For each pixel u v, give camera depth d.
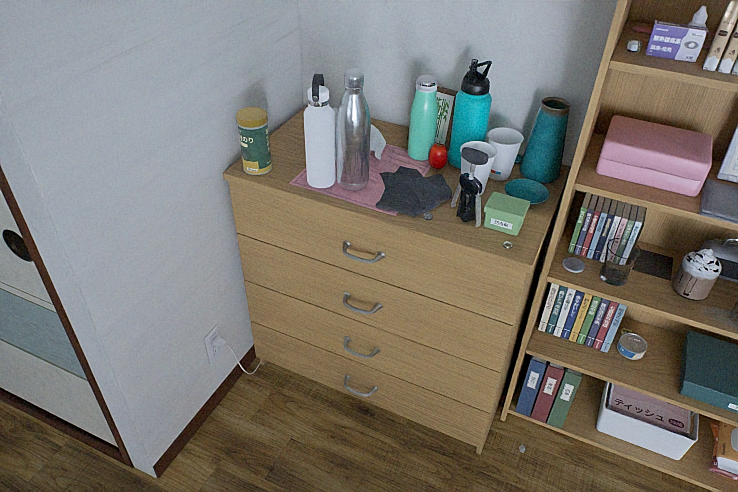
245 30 1.490
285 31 1.658
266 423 1.874
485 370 1.546
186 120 1.385
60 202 1.123
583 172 1.355
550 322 1.704
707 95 1.342
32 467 1.739
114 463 1.756
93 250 1.236
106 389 1.489
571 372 1.663
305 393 1.966
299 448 1.809
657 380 1.609
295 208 1.498
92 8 1.063
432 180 1.509
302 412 1.909
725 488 1.674
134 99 1.218
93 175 1.178
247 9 1.473
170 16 1.242
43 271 1.242
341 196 1.456
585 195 1.525
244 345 1.986
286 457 1.785
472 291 1.403
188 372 1.715
